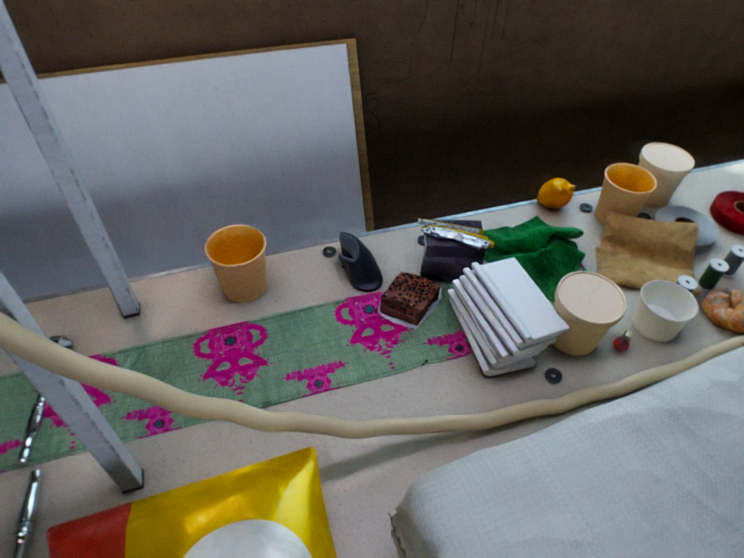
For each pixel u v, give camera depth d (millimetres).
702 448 521
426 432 689
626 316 890
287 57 1255
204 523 525
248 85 1253
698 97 1842
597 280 807
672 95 1796
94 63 1169
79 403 518
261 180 1353
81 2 1079
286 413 596
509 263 846
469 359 821
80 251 1288
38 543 618
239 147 1304
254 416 563
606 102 1726
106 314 861
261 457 702
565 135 1773
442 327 861
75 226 1262
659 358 831
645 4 1507
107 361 797
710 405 553
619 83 1686
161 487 670
